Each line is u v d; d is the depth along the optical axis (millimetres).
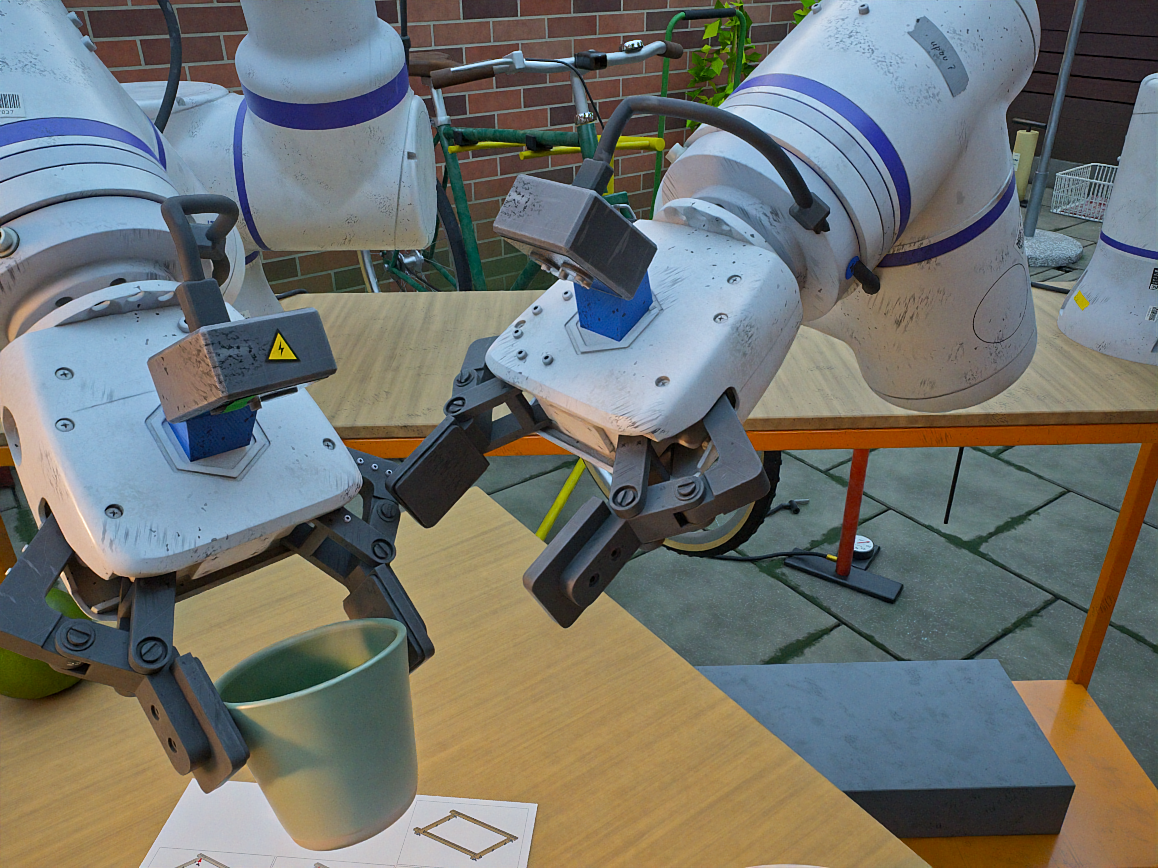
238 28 2676
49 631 286
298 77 822
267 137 877
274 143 876
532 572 312
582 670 637
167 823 528
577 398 341
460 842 515
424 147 963
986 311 471
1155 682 1807
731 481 317
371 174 899
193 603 704
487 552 760
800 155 363
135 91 926
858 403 938
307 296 1228
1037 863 1285
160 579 306
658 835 520
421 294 1234
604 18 3380
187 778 557
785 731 1364
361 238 948
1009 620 1970
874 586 2050
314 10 793
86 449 302
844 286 387
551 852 510
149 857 509
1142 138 982
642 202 3817
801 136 364
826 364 1025
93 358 320
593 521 320
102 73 379
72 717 602
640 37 3504
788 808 536
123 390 319
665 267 369
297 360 294
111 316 333
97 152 339
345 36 821
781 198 364
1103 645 1901
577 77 1715
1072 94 5133
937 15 388
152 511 302
